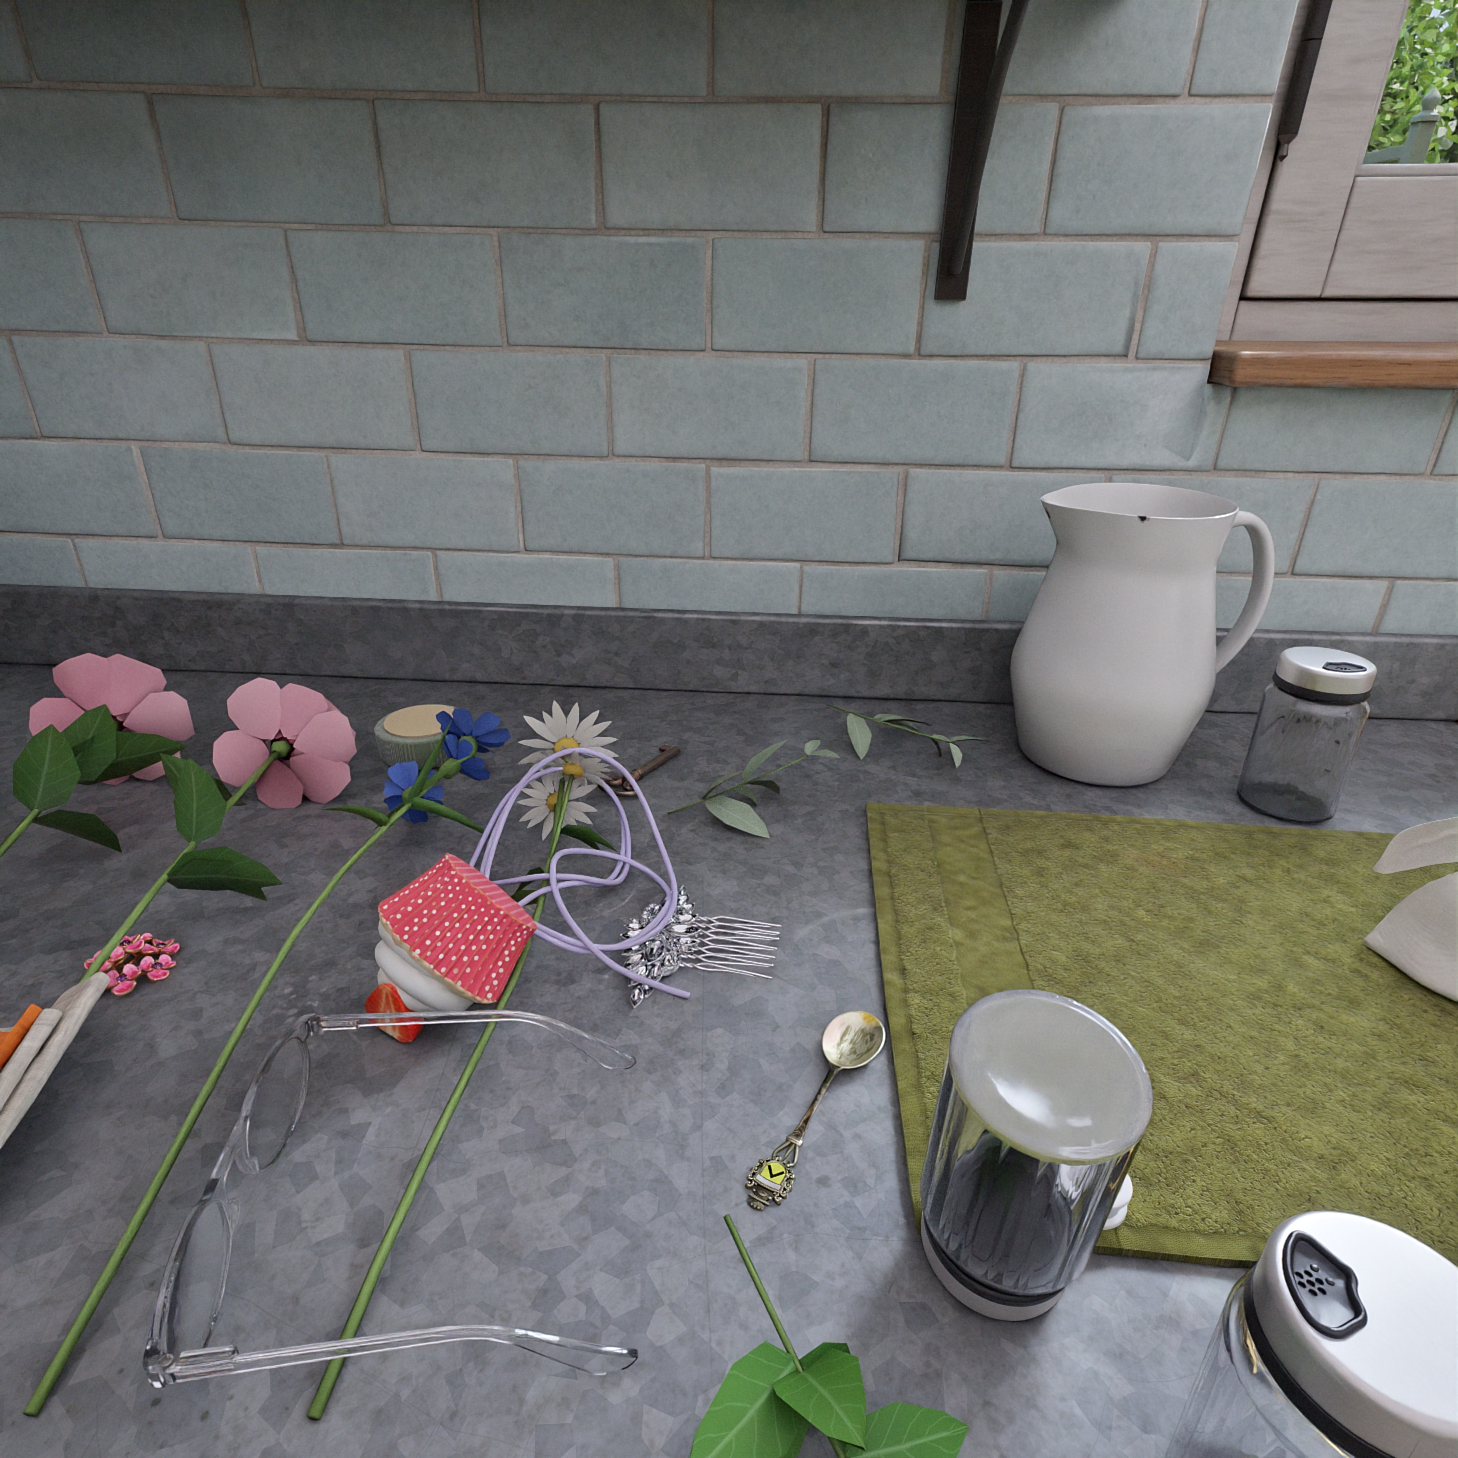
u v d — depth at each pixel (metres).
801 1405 0.264
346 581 0.779
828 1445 0.280
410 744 0.637
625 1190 0.355
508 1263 0.329
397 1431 0.282
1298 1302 0.215
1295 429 0.681
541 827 0.586
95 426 0.736
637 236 0.653
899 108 0.610
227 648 0.789
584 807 0.563
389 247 0.665
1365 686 0.566
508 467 0.728
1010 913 0.506
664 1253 0.333
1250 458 0.691
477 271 0.668
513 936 0.415
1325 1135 0.380
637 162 0.632
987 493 0.713
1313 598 0.734
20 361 0.717
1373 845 0.575
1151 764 0.629
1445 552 0.712
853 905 0.518
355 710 0.738
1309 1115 0.388
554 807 0.550
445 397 0.708
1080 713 0.612
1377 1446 0.201
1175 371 0.669
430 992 0.400
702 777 0.648
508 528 0.749
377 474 0.738
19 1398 0.291
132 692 0.607
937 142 0.617
